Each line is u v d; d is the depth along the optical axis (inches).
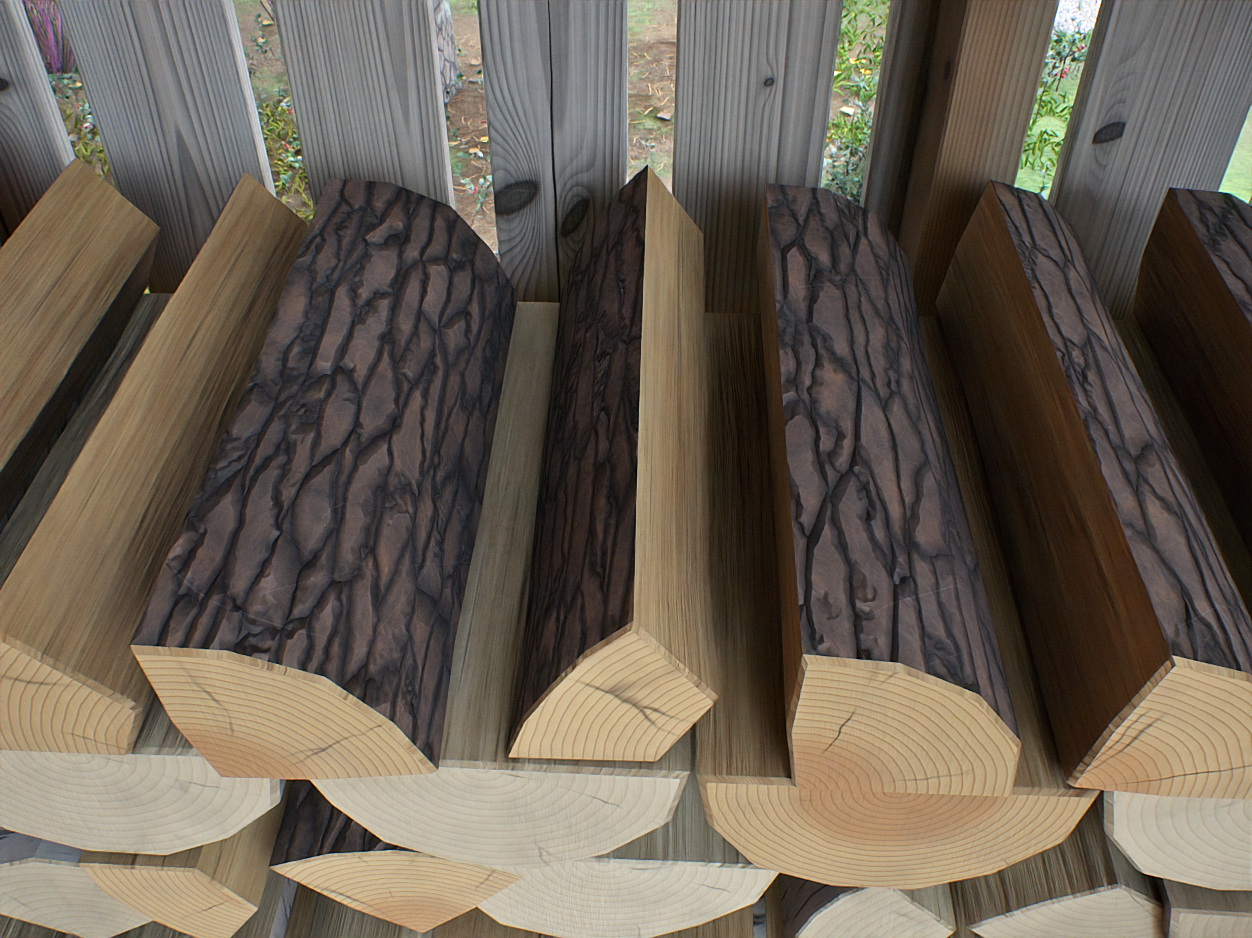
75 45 29.02
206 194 31.66
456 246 25.52
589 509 19.31
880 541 17.97
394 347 22.19
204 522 18.08
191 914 22.14
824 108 29.25
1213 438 23.24
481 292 25.54
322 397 20.57
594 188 31.02
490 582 21.52
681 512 19.44
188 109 30.03
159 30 28.67
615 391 20.84
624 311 22.46
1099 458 18.97
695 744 22.85
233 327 23.51
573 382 23.14
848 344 21.49
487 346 25.04
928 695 16.50
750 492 23.21
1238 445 22.02
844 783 18.12
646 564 17.50
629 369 20.91
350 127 30.16
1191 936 20.90
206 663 16.39
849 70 136.29
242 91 29.70
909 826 19.10
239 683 16.69
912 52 28.20
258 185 26.27
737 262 32.34
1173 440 24.39
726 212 31.32
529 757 18.68
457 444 22.41
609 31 28.19
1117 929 21.74
